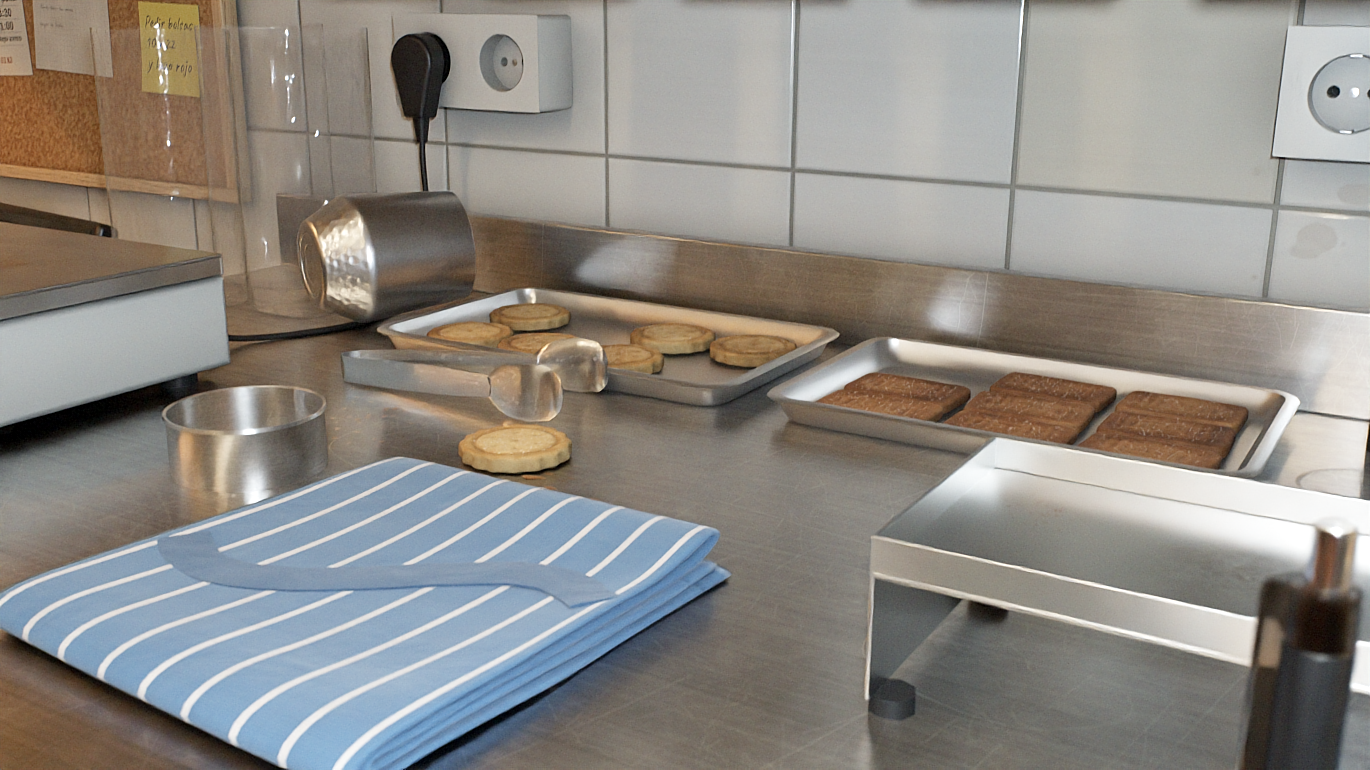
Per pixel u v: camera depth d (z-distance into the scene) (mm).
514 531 540
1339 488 632
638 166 959
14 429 704
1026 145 812
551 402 719
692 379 801
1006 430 684
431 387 760
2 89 1291
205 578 495
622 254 962
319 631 459
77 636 449
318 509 566
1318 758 214
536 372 715
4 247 791
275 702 405
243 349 867
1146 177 781
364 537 540
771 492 622
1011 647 474
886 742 413
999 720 426
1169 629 369
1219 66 746
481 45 954
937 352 826
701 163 933
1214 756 406
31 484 625
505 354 780
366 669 429
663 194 954
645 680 449
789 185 901
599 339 893
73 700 434
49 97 1257
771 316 911
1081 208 805
